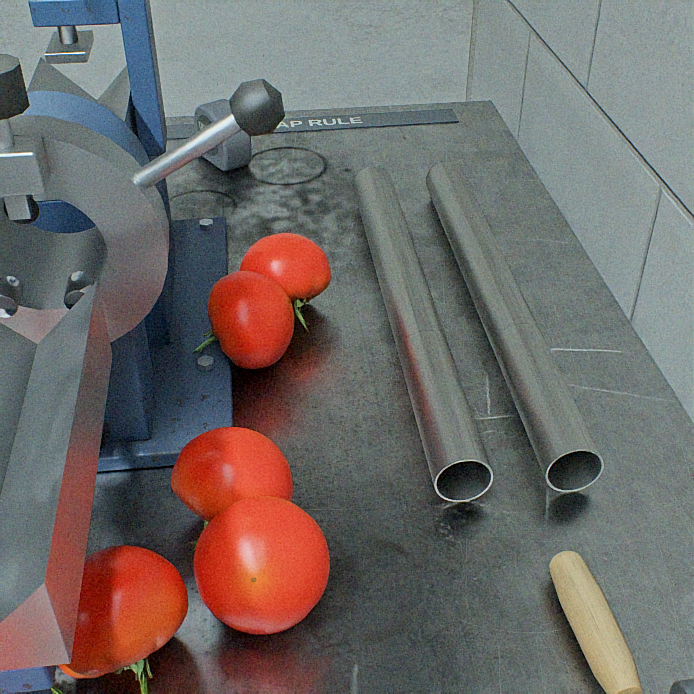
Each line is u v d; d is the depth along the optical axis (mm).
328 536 625
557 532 627
